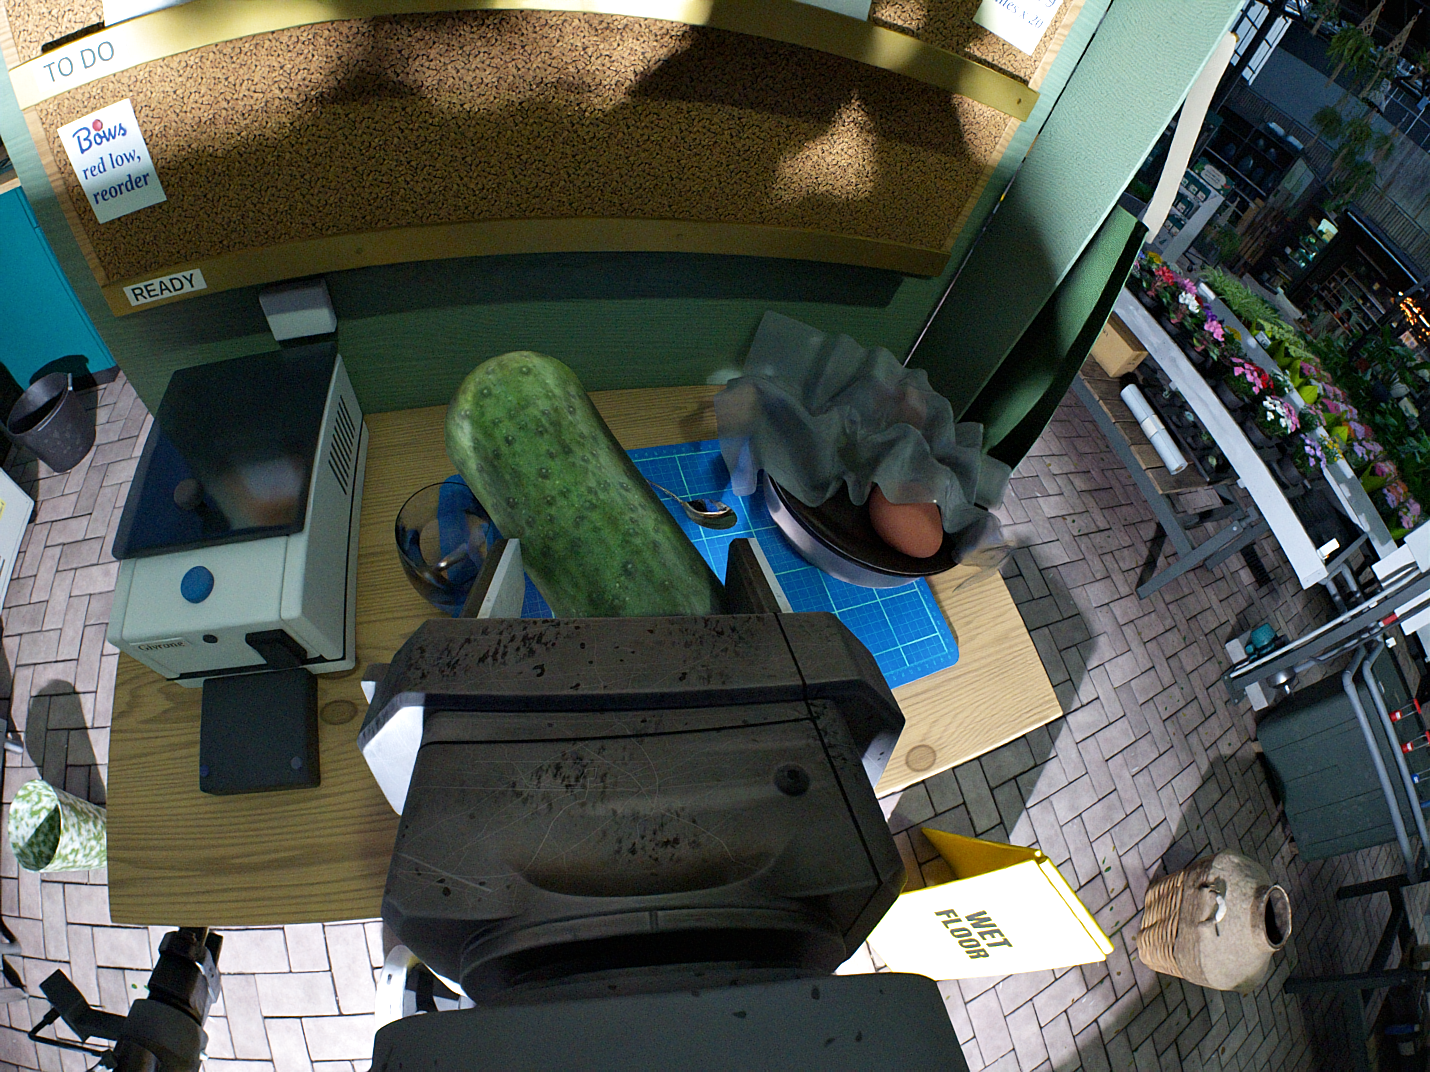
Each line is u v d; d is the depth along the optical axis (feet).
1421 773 3.778
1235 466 4.936
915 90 1.216
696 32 0.980
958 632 1.779
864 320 2.014
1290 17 13.142
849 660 0.370
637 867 0.232
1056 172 1.395
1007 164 1.502
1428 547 3.675
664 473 1.800
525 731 0.296
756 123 1.227
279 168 0.882
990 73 1.080
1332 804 4.544
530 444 0.543
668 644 0.364
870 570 1.575
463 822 0.239
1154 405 7.363
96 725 2.784
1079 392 7.242
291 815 1.004
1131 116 1.098
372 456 1.564
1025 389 1.918
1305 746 5.039
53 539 3.273
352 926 2.921
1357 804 4.197
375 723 0.299
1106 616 6.333
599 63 0.986
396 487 1.534
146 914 0.722
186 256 0.916
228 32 0.524
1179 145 1.114
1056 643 5.884
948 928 3.135
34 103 0.355
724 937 0.204
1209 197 14.993
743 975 0.185
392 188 1.061
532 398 0.551
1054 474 7.551
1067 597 6.306
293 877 0.932
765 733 0.318
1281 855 5.030
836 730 0.326
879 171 1.436
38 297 2.940
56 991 0.566
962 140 1.382
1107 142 1.198
